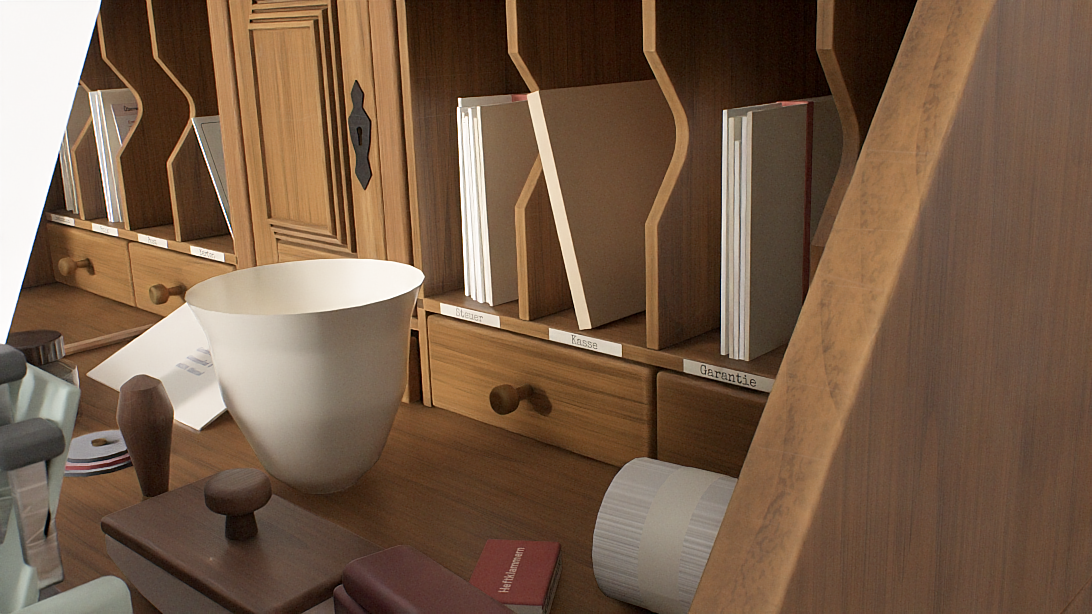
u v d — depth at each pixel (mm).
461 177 612
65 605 193
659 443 522
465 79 629
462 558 463
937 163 264
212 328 487
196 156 829
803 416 254
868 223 267
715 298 541
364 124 631
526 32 539
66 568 467
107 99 908
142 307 898
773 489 251
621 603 422
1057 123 322
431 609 334
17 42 226
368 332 490
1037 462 356
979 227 289
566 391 560
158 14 790
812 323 264
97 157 949
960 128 270
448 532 487
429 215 625
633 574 392
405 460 571
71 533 500
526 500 517
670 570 382
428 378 644
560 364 559
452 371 624
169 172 820
